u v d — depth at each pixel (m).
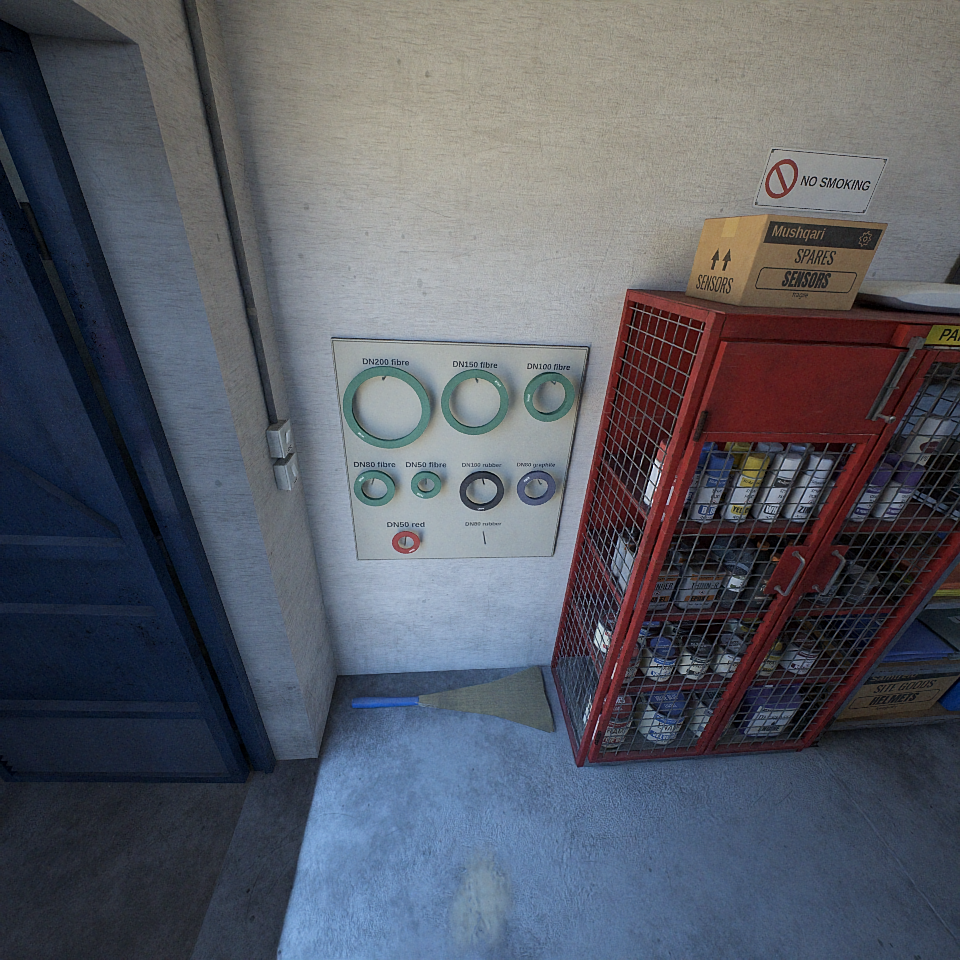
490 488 1.555
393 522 1.591
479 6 0.947
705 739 1.635
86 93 0.695
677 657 1.468
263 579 1.224
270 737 1.597
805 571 1.215
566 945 1.270
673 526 1.093
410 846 1.458
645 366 1.384
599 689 1.473
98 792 1.549
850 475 1.063
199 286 0.846
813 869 1.460
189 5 0.786
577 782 1.661
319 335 1.258
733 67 1.039
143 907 1.294
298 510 1.450
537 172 1.109
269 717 1.538
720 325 0.873
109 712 1.362
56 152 0.704
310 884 1.359
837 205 1.208
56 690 1.355
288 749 1.645
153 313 0.862
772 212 1.205
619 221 1.181
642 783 1.670
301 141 1.035
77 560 1.099
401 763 1.688
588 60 1.009
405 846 1.457
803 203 1.197
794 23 1.009
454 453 1.472
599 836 1.511
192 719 1.426
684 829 1.543
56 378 0.831
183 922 1.270
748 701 1.731
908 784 1.718
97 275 0.790
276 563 1.253
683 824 1.556
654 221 1.189
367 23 0.945
